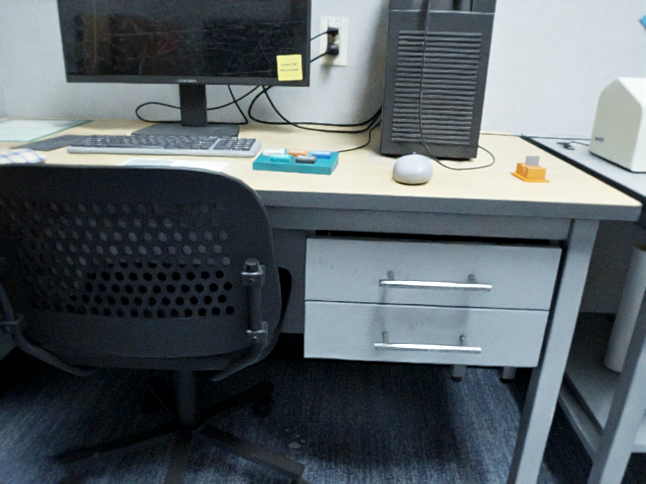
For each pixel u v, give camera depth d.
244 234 0.711
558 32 1.258
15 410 1.362
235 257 0.728
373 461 1.239
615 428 0.892
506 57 1.286
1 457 1.202
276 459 1.095
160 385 1.322
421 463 1.236
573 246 0.787
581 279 0.807
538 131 1.348
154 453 1.240
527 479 0.960
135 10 1.061
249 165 0.879
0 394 1.406
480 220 0.787
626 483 1.181
